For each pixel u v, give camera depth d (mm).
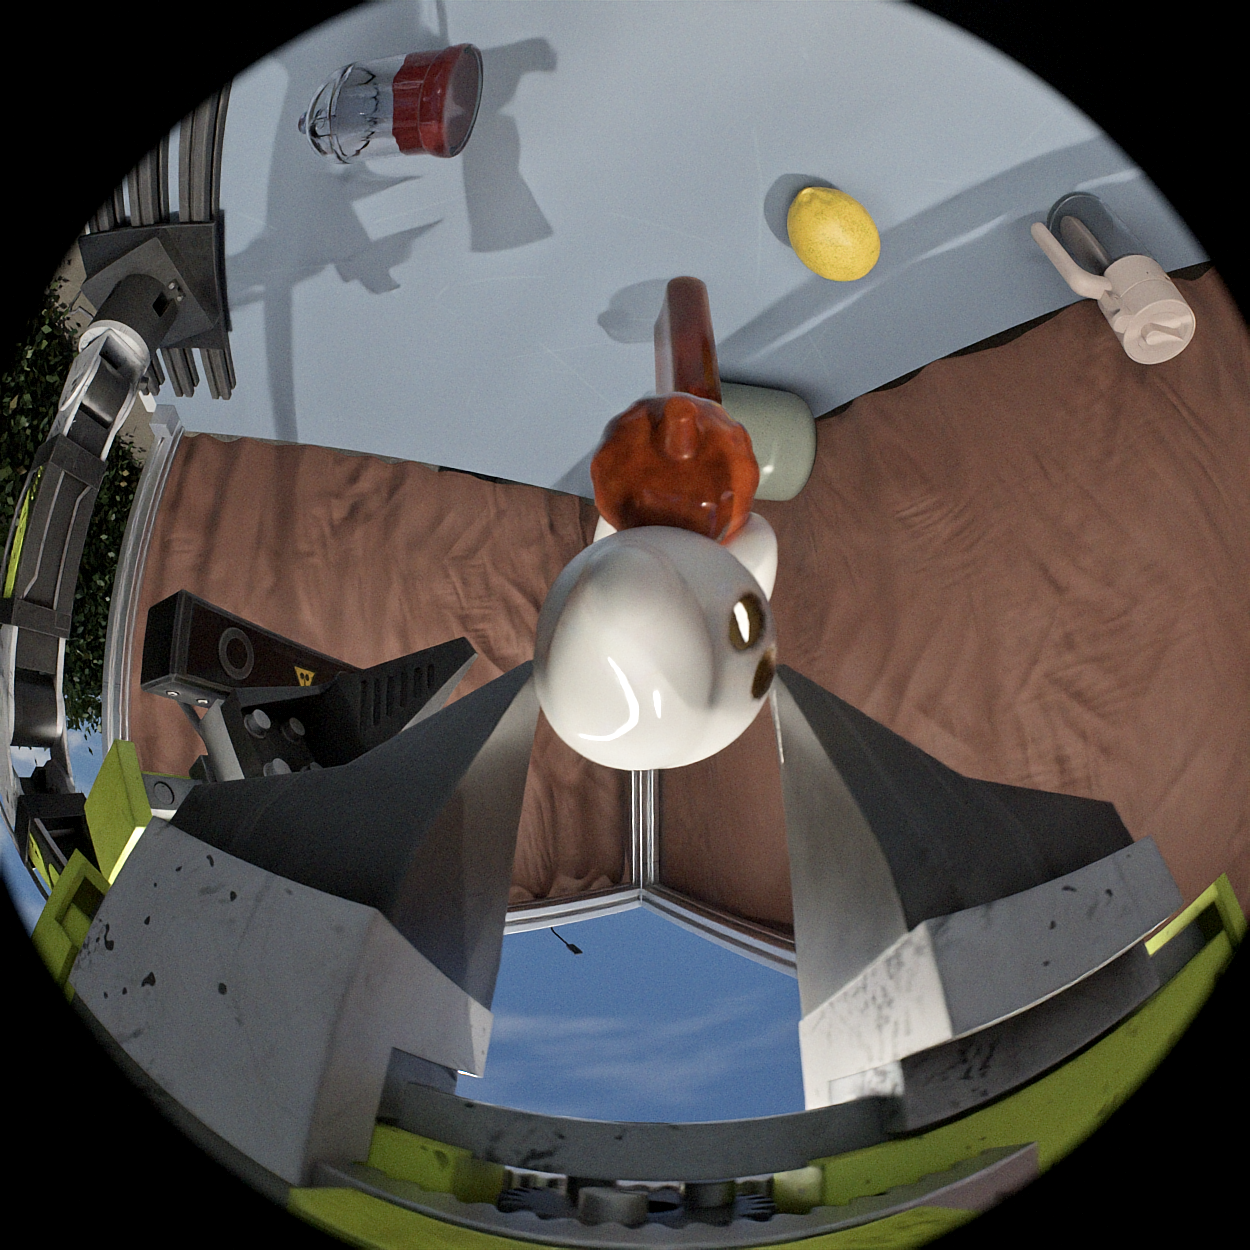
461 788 51
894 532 496
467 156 214
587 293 390
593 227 307
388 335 410
